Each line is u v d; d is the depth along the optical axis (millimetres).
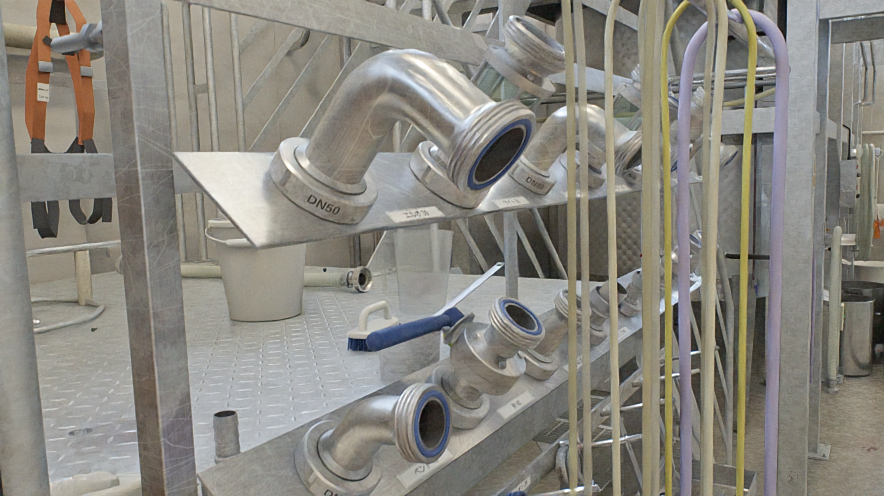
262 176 595
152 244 536
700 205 4657
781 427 3711
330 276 2291
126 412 1162
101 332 1783
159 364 545
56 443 1034
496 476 4309
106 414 1155
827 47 4172
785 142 1133
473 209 795
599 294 1159
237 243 1766
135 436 1051
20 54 2930
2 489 585
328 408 1147
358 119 572
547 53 700
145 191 530
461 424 805
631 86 1095
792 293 3611
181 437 564
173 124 3147
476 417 807
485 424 842
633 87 1092
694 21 4530
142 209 529
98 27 540
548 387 988
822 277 4330
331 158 589
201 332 1744
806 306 3584
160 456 551
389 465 704
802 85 3481
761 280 4774
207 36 3024
